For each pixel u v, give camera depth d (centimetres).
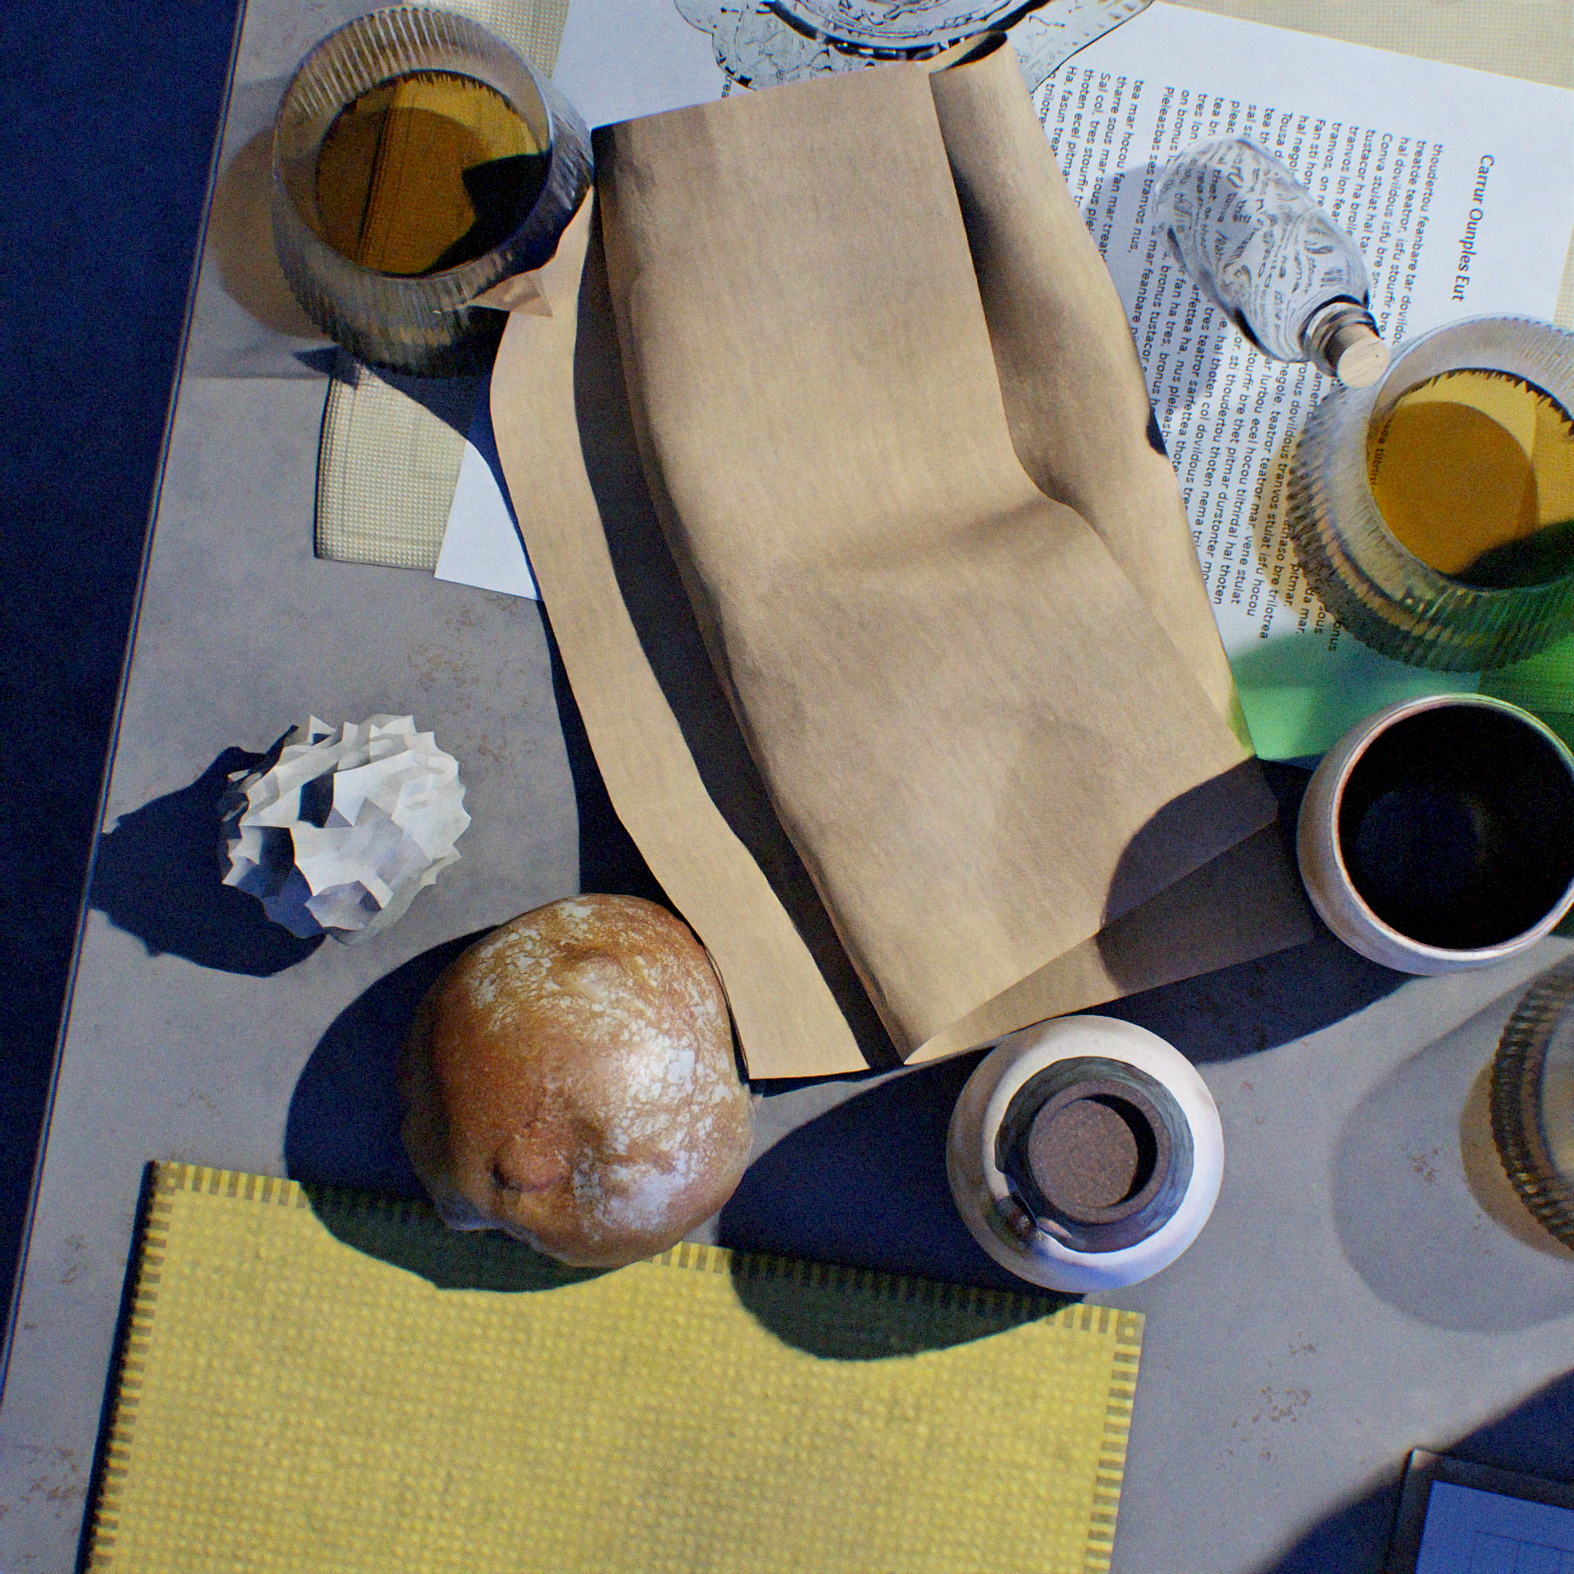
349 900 103.3
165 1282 106.0
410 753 102.9
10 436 184.4
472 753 108.0
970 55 103.7
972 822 105.1
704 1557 105.1
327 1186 106.3
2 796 182.5
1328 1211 106.4
